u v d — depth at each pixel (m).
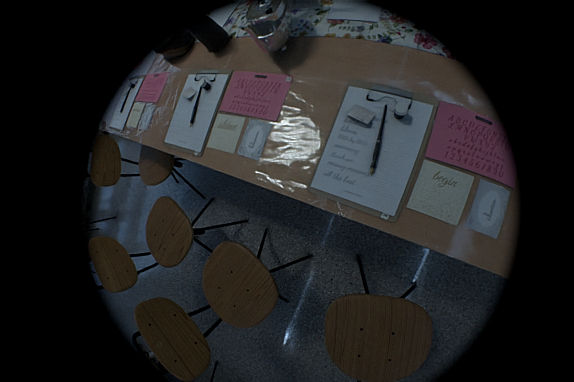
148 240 1.121
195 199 1.647
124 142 2.100
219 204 1.561
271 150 0.578
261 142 0.589
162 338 0.661
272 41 0.494
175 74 0.748
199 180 1.641
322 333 1.259
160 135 0.749
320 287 1.278
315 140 0.537
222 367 1.511
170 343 0.666
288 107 0.567
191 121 0.669
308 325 1.292
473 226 0.407
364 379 0.696
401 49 0.468
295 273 1.336
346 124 0.505
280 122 0.573
